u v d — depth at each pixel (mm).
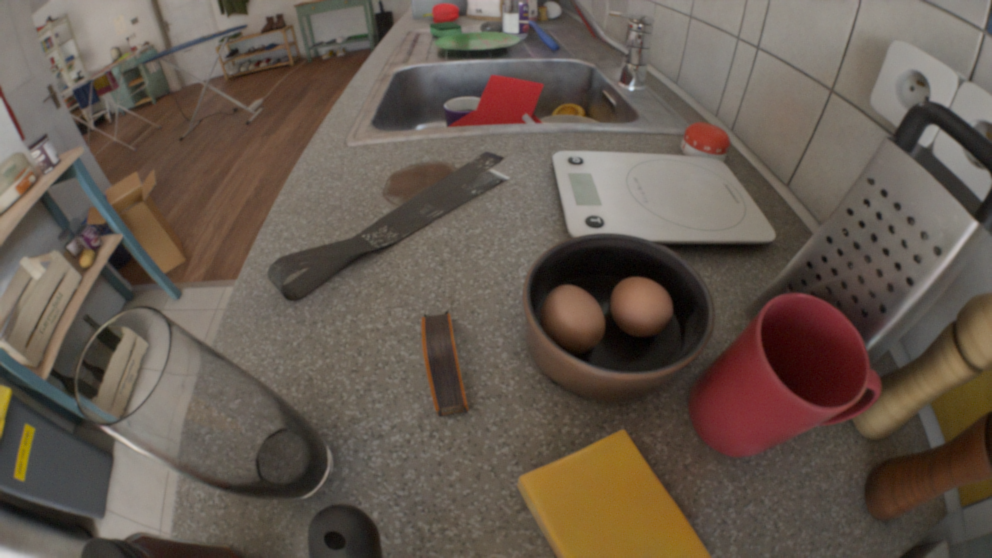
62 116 1334
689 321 263
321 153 491
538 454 224
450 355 243
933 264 122
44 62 1047
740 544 165
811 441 206
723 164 423
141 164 2441
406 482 211
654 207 362
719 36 469
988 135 109
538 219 381
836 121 300
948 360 130
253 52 3676
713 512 184
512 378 264
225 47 3717
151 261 1257
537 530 189
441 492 207
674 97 620
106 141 3078
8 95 862
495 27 931
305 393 254
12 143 687
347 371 268
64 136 1391
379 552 123
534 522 192
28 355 615
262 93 3232
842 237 189
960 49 117
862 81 247
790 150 387
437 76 770
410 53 837
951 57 131
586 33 970
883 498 143
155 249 1437
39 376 633
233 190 2003
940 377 136
